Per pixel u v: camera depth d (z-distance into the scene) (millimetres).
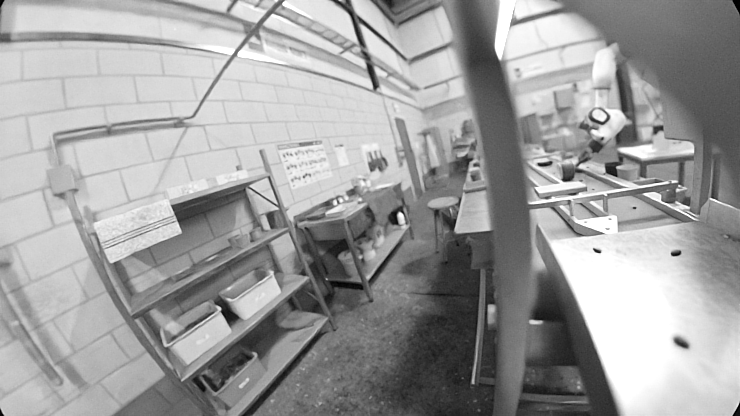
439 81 5950
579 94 4557
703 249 157
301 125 2136
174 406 793
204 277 859
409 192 4658
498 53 121
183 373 689
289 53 2054
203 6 1197
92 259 481
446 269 1941
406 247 2696
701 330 91
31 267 405
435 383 921
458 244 2299
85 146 656
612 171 677
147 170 950
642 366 112
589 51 3951
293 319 1590
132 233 619
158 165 1007
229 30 1427
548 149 1497
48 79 451
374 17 4736
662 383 86
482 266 1313
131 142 870
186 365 734
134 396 642
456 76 5656
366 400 928
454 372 947
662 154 573
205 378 938
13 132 343
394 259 2478
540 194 675
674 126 279
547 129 5015
